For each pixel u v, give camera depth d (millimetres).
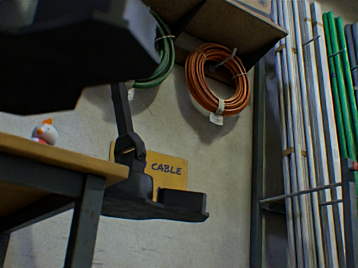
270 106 1998
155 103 1654
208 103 1680
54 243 1310
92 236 726
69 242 727
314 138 1860
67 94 547
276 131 1972
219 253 1620
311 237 1614
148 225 1495
